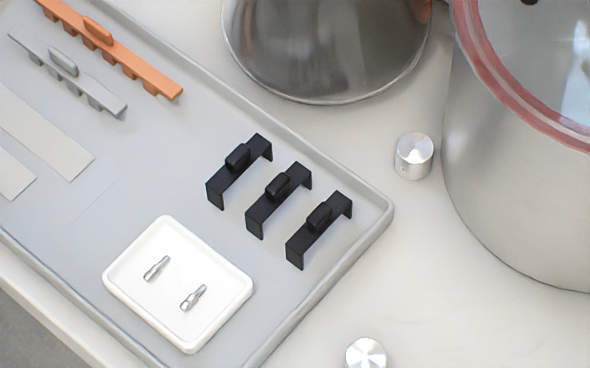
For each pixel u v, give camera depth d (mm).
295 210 742
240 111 776
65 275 724
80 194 751
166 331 691
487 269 723
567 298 712
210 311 706
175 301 710
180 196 748
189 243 727
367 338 682
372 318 709
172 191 750
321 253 727
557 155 608
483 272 722
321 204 708
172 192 750
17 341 1686
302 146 753
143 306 708
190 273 718
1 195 752
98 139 770
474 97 642
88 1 822
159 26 816
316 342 703
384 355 676
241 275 707
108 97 766
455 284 718
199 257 723
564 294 713
